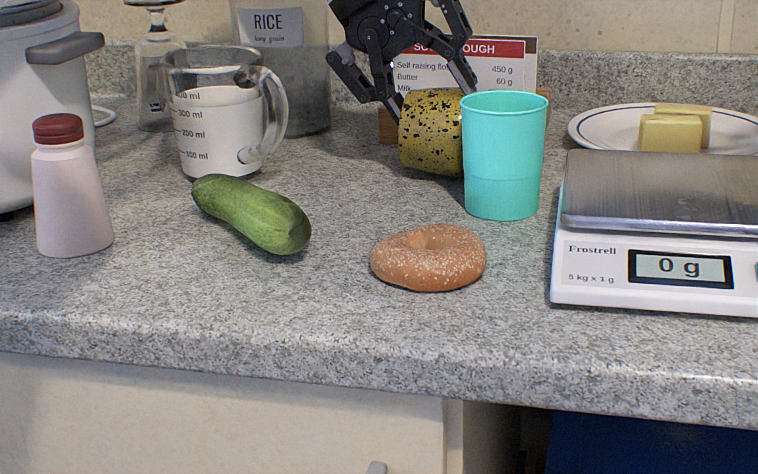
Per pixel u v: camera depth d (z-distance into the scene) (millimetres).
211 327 653
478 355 612
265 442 694
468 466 722
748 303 628
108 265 750
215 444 705
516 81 977
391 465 676
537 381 605
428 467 670
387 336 632
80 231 760
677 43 1086
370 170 950
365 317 658
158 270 739
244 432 695
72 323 673
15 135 797
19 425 742
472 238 718
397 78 1014
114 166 981
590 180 757
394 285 704
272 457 698
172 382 692
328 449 683
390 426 664
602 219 684
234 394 684
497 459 972
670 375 585
